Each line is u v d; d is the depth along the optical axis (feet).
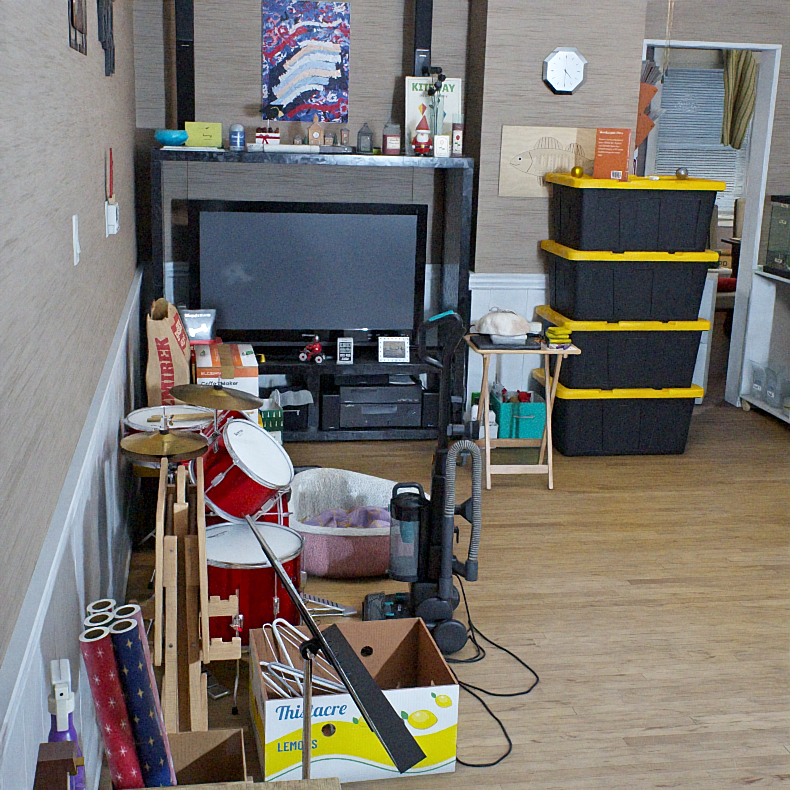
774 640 12.626
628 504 16.874
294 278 19.459
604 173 18.404
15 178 6.213
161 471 9.485
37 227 7.051
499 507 16.560
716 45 20.936
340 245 19.454
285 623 10.654
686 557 14.915
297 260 19.393
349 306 19.740
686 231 18.489
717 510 16.746
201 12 19.083
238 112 19.573
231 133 18.293
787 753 10.389
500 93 19.105
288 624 10.657
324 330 19.756
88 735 9.542
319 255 19.435
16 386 6.153
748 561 14.853
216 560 10.633
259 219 19.117
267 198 20.010
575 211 18.311
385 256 19.632
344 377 19.474
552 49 19.073
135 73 19.142
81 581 9.064
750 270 22.217
